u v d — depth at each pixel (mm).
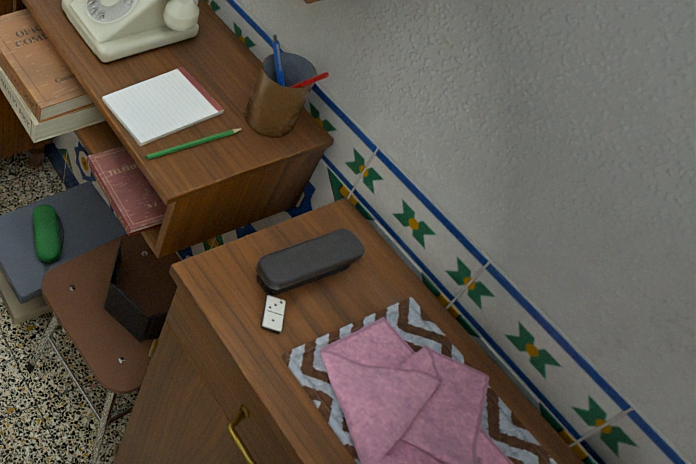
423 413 894
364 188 1089
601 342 828
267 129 1105
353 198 1116
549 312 876
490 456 867
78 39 1243
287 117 1083
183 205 1083
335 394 905
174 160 1082
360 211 1111
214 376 1039
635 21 701
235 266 1031
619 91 733
